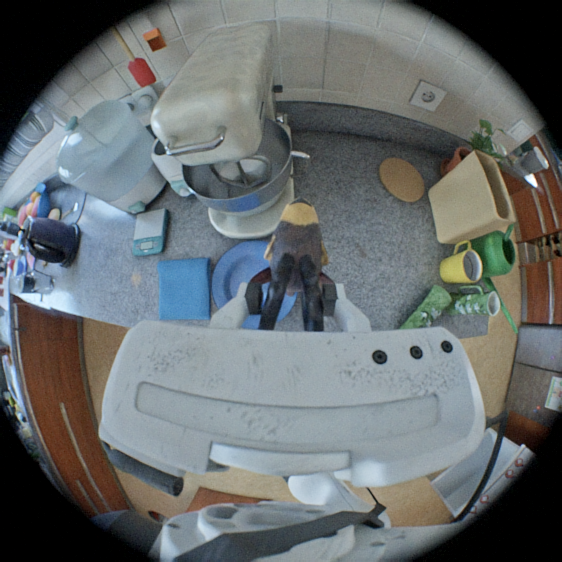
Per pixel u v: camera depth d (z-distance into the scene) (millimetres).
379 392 72
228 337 97
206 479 1192
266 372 83
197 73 138
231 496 1130
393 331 95
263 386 78
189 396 76
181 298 462
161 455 52
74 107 233
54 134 282
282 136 320
